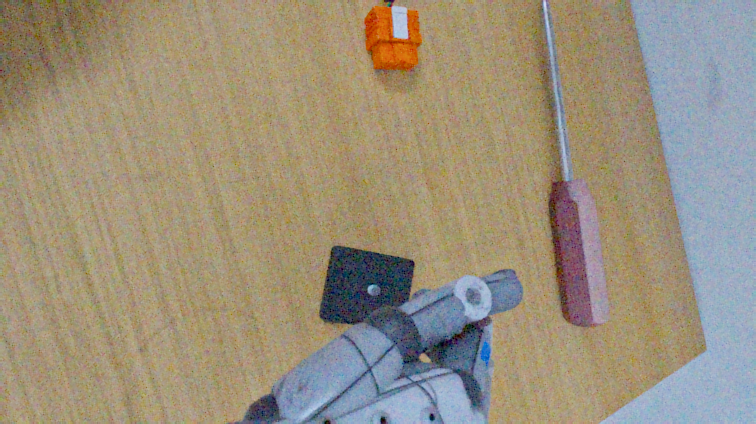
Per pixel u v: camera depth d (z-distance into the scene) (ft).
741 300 1.187
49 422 0.623
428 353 0.674
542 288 1.012
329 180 0.812
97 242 0.657
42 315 0.626
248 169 0.753
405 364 0.453
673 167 1.257
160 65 0.705
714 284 1.240
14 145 0.622
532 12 1.042
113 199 0.669
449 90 0.933
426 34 0.916
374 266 0.805
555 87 0.985
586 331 1.062
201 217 0.719
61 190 0.642
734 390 1.268
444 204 0.913
